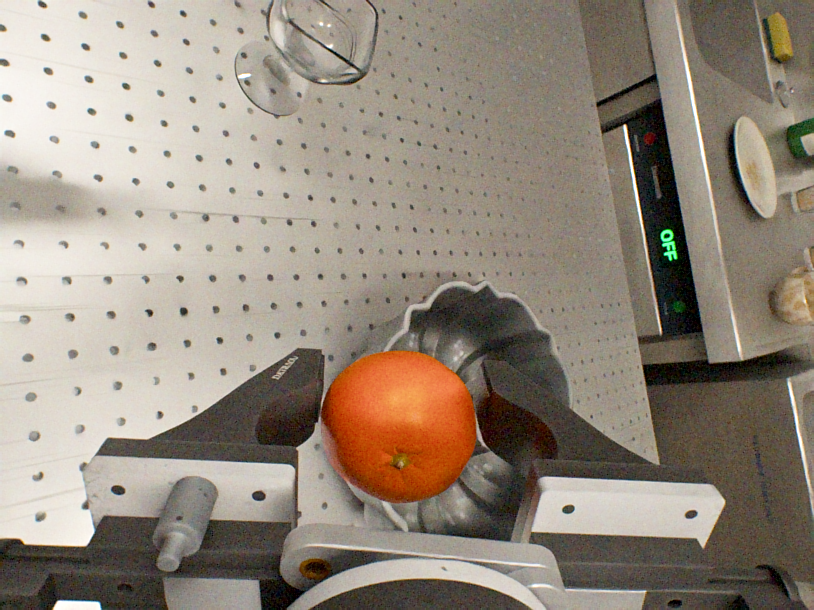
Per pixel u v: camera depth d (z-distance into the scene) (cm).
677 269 101.5
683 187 96.3
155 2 45.3
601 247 85.4
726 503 119.0
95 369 38.3
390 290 56.7
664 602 12.5
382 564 9.6
